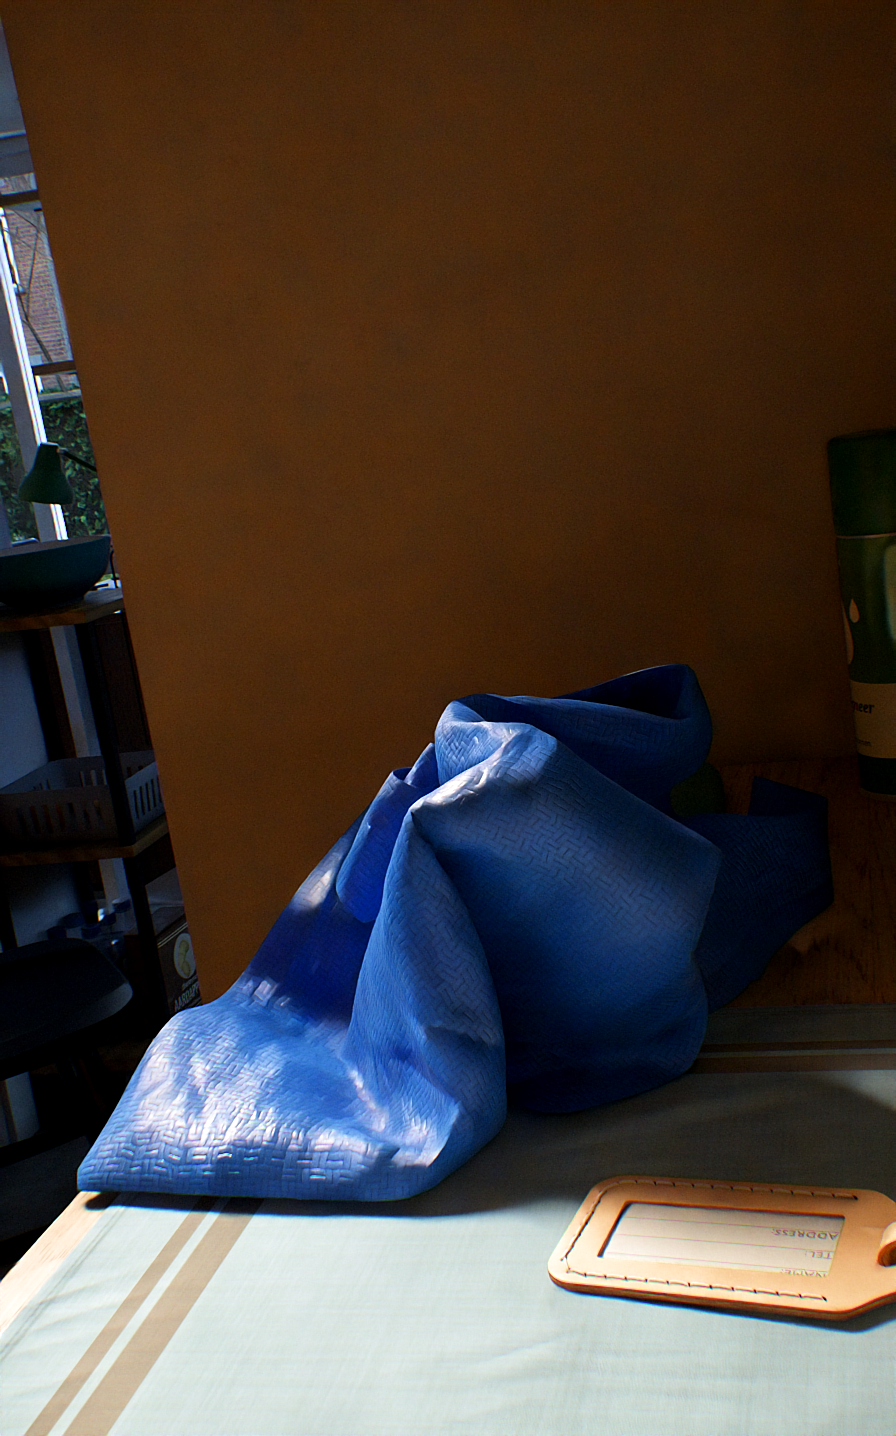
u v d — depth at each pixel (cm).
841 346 93.7
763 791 71.8
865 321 93.0
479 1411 40.3
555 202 95.7
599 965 53.1
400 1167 50.4
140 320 103.9
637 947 52.0
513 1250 47.2
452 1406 40.6
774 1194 47.3
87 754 341.1
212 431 104.5
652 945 51.8
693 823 66.1
